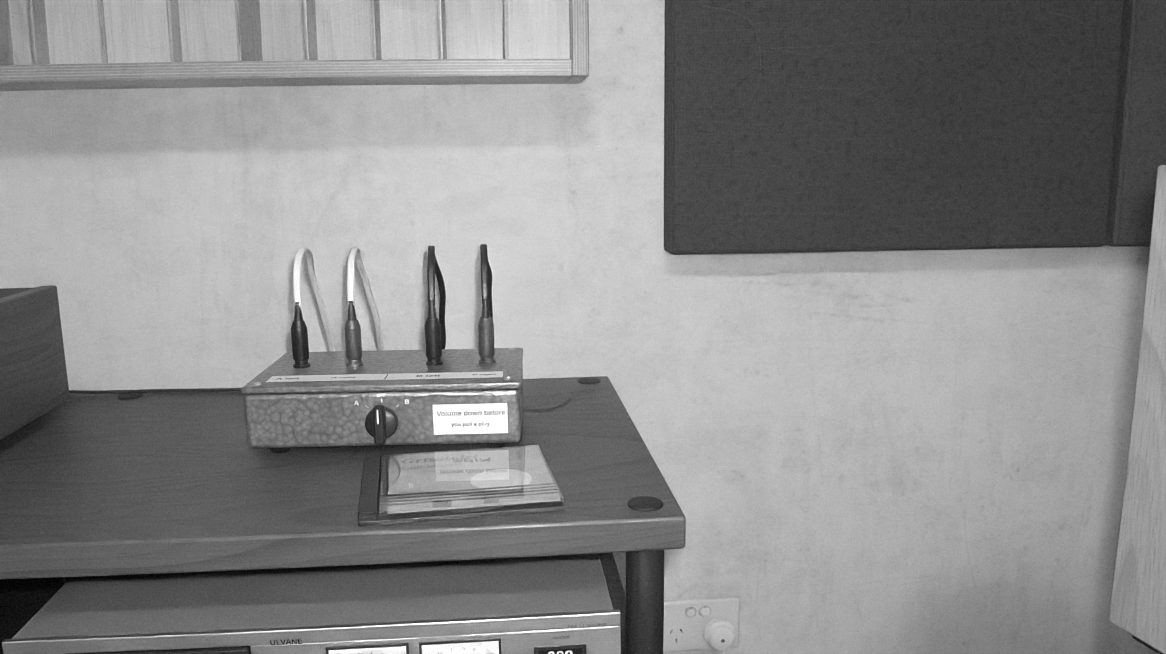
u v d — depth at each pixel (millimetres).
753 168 1071
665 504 658
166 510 654
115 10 921
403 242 1094
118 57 930
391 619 650
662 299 1139
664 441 1174
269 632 632
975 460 1223
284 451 782
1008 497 1238
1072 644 1294
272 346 1102
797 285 1153
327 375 792
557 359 1140
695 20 1033
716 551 1210
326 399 760
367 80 989
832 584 1236
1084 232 1127
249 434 763
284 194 1070
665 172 1090
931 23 1060
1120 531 540
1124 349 1215
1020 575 1263
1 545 594
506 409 768
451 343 1123
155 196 1056
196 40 955
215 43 957
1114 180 1130
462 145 1080
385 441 769
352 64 947
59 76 920
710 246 1083
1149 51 1092
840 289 1159
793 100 1061
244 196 1066
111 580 710
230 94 1044
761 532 1211
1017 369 1204
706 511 1198
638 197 1112
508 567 731
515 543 627
